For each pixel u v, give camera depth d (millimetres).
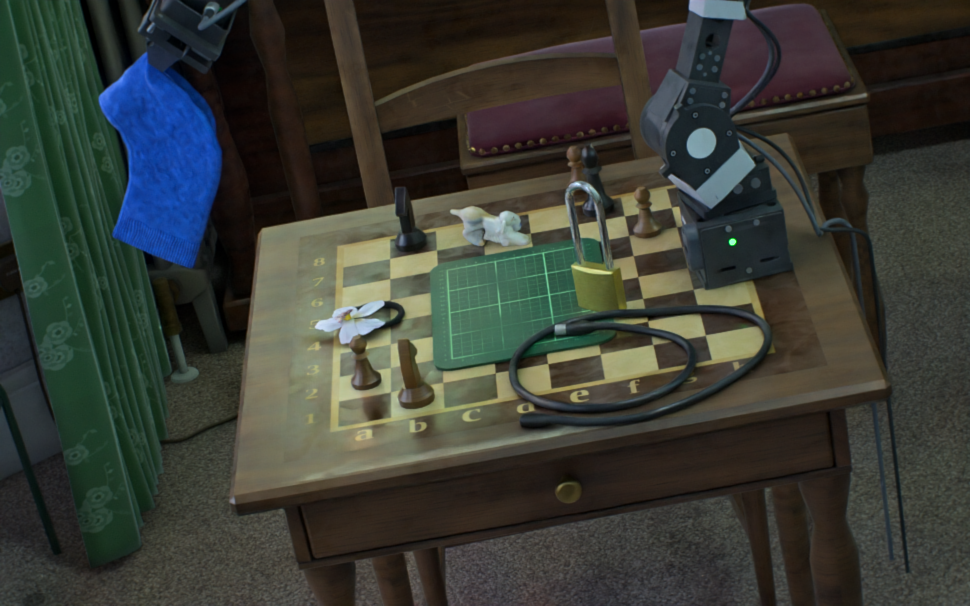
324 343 2424
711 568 3238
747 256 2362
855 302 2298
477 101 3168
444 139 4253
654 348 2286
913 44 4197
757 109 3339
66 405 3391
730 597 3168
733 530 3312
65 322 3353
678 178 2406
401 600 2840
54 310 3339
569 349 2314
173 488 3708
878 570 3157
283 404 2323
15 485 3809
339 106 4218
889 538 2635
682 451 2215
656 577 3244
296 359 2403
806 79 3343
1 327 3785
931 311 3765
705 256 2355
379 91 4208
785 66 3388
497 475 2219
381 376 2337
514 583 3296
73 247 3424
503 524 2242
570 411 2202
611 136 3347
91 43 3920
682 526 3346
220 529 3570
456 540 2250
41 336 3342
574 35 4175
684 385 2211
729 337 2277
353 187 4254
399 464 2179
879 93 4208
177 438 3852
